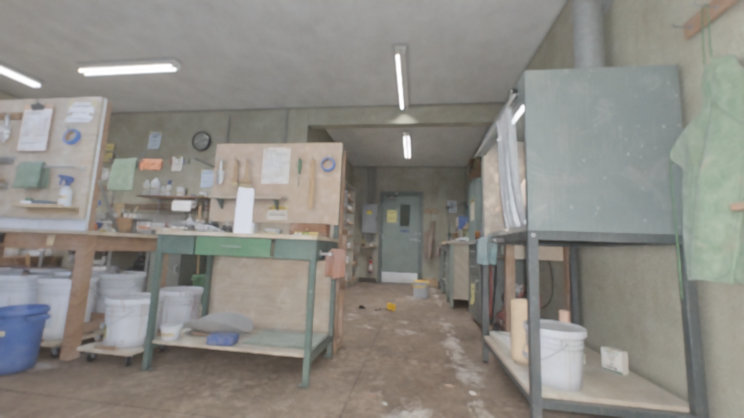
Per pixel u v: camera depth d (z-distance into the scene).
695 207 1.108
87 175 1.977
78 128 2.034
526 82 1.435
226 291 2.345
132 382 1.635
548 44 2.757
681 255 1.266
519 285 2.571
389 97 4.068
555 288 2.516
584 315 2.081
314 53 3.210
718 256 1.045
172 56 3.362
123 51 3.308
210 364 1.921
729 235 1.030
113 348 1.822
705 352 1.216
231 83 3.877
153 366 1.855
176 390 1.567
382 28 2.808
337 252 1.929
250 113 4.581
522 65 3.269
